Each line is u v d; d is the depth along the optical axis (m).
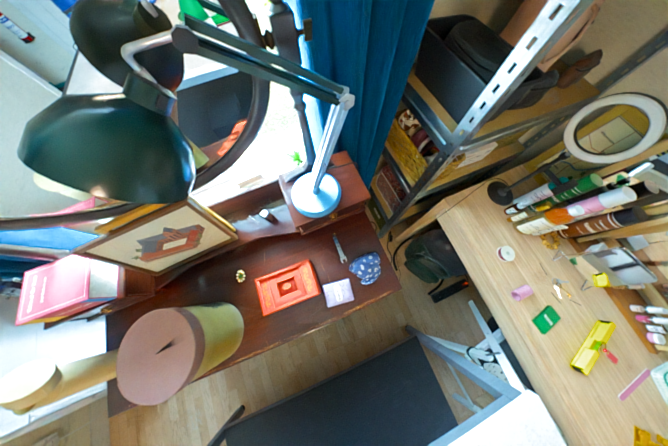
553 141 0.732
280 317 0.578
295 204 0.523
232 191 0.907
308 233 0.664
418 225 1.031
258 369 1.159
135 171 0.159
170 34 0.139
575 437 0.521
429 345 0.882
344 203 0.546
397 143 0.755
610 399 0.509
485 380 0.521
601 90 0.544
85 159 0.136
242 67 0.188
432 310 1.286
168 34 0.147
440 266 1.076
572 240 0.674
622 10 0.454
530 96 0.458
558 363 0.547
